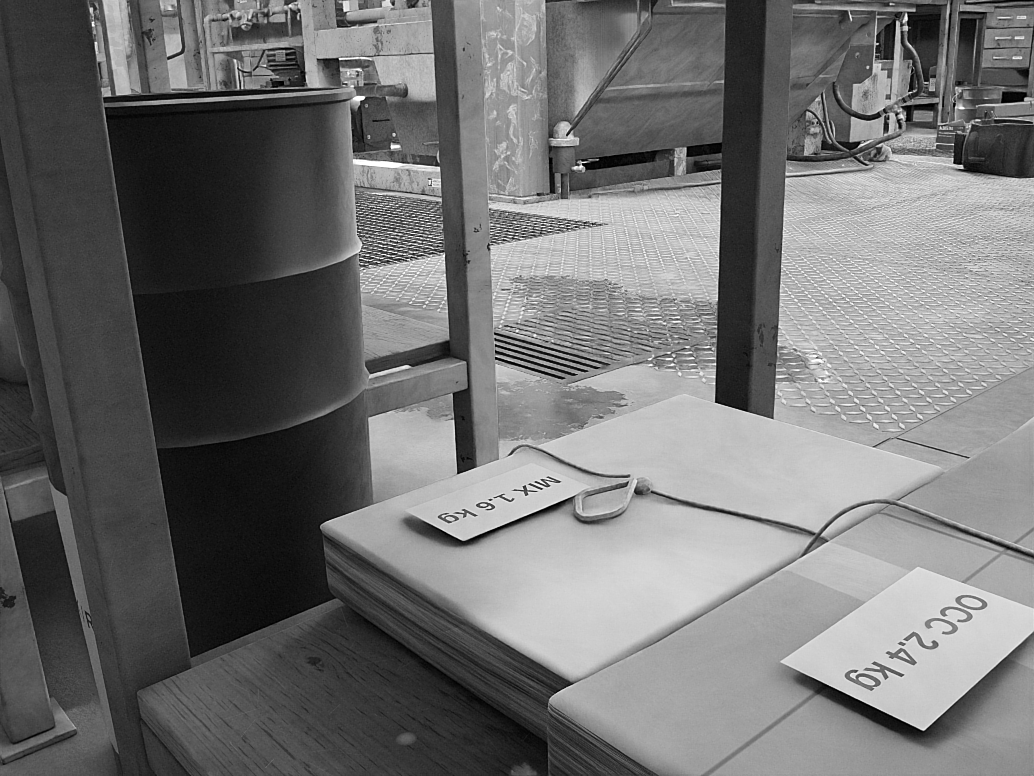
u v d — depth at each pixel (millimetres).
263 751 425
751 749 290
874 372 1663
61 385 426
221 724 443
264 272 559
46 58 388
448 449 1391
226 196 536
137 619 466
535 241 2941
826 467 572
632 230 3081
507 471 582
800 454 592
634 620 424
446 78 945
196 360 556
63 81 394
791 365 1715
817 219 3176
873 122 4936
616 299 2219
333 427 626
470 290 1002
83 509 446
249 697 462
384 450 1395
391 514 532
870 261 2528
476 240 993
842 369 1681
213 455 576
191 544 591
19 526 1195
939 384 1593
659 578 458
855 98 4784
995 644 328
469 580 462
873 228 2989
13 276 568
